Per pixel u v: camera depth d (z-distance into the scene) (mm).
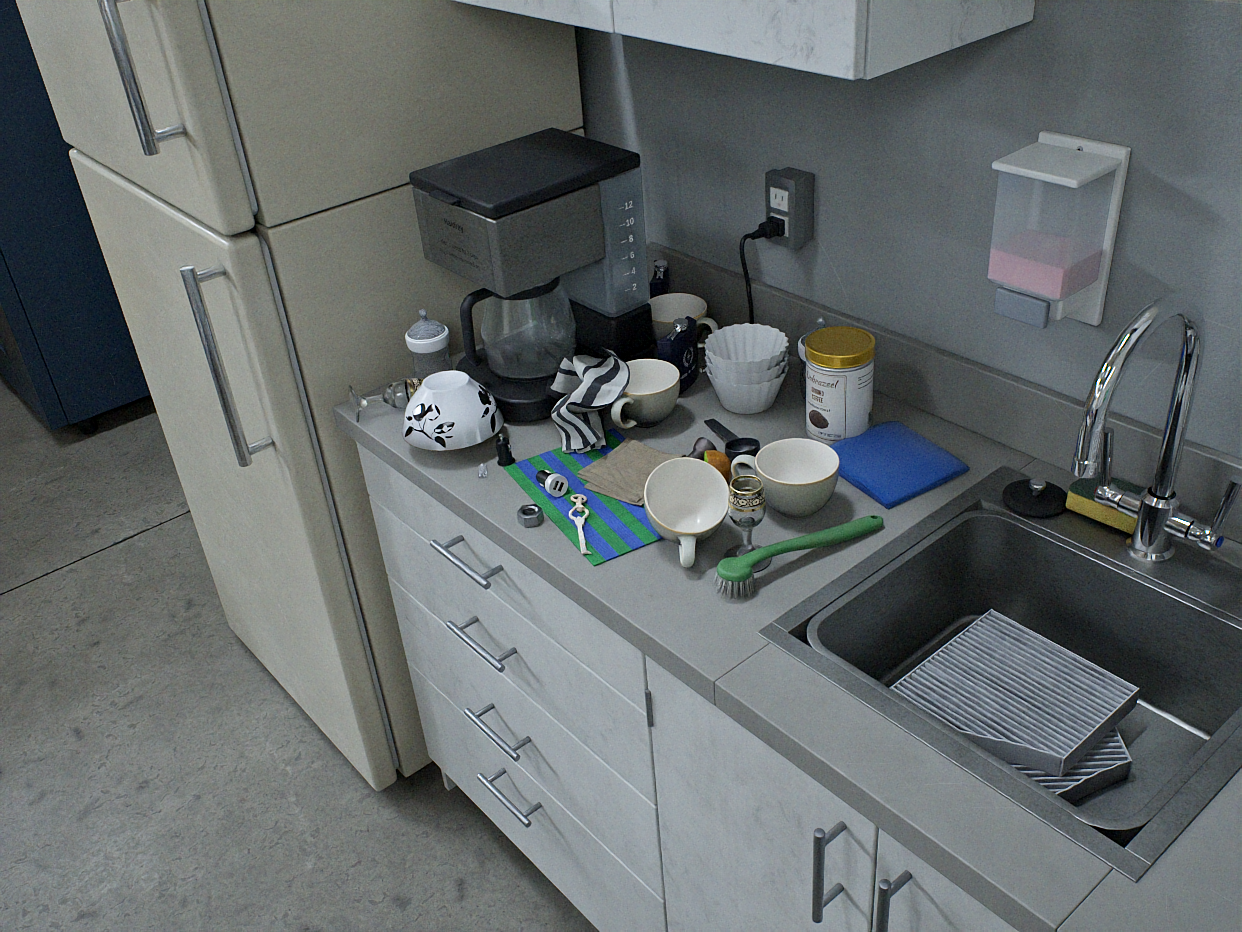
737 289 1885
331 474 1919
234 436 1817
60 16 1821
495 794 1907
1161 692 1364
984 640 1421
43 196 3281
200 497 2422
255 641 2574
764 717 1197
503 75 1847
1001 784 1099
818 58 1193
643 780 1544
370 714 2181
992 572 1494
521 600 1617
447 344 1818
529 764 1852
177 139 1636
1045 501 1455
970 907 1095
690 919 1607
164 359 2190
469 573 1611
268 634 2448
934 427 1639
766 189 1705
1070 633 1435
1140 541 1354
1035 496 1464
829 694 1217
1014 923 1013
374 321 1861
